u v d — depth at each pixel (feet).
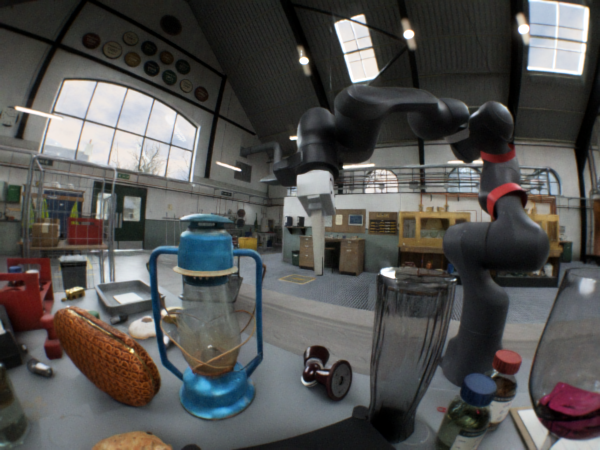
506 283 10.326
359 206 17.677
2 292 0.423
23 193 6.211
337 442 0.409
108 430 0.333
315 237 1.113
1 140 5.535
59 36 7.098
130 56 14.989
